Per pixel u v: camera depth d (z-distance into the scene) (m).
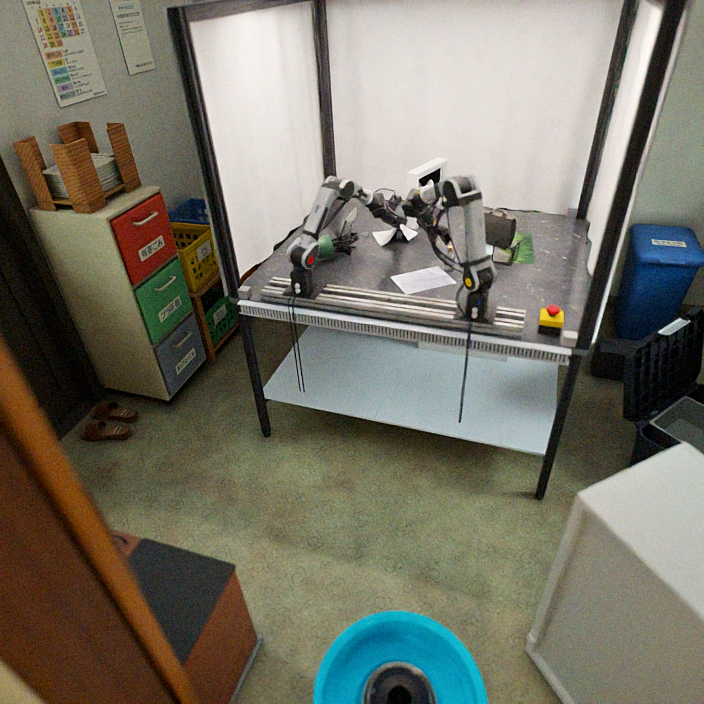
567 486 2.116
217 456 2.330
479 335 1.696
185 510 2.103
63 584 0.698
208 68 1.663
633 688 1.216
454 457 2.265
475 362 2.423
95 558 0.735
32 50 2.038
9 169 2.023
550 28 2.058
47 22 2.076
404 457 2.277
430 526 1.994
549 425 2.079
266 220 2.150
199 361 2.751
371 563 1.882
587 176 2.274
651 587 1.066
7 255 2.155
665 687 1.114
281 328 3.134
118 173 2.186
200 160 1.657
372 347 2.553
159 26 2.673
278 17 2.013
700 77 2.411
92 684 0.786
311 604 1.771
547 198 2.430
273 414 2.533
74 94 2.244
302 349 2.565
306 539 1.972
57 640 0.703
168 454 2.352
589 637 1.320
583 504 1.161
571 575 1.313
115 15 2.391
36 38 2.041
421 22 2.193
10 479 0.595
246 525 2.034
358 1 2.216
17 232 2.115
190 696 1.059
